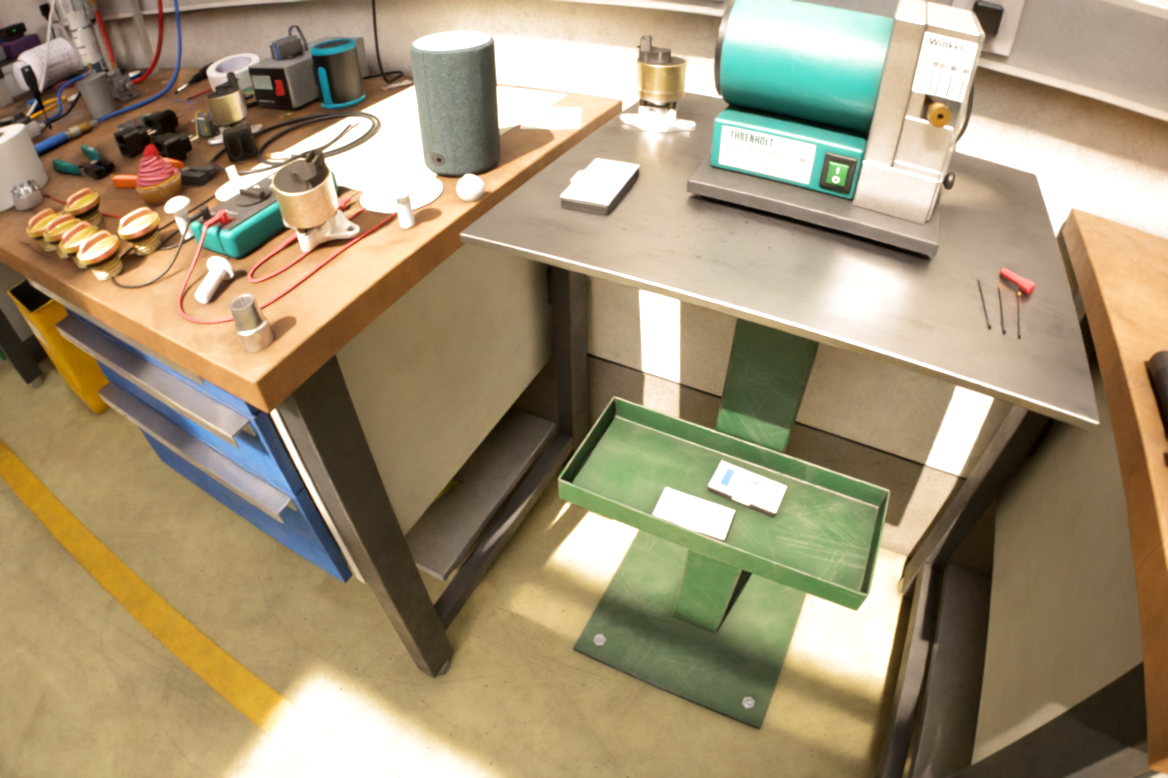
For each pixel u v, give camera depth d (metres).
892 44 0.438
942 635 1.000
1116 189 0.689
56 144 1.023
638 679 1.158
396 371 0.852
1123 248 0.643
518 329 1.147
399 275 0.623
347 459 0.715
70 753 0.987
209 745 1.036
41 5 1.446
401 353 0.850
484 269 0.976
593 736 1.078
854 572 0.711
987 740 0.674
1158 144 0.625
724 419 0.825
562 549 1.390
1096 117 0.652
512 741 1.073
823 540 0.748
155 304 0.583
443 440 1.026
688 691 1.126
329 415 0.664
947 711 0.896
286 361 0.518
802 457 1.301
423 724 1.096
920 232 0.510
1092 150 0.679
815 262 0.512
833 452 1.250
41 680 1.095
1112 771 0.369
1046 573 0.708
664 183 0.622
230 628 1.230
